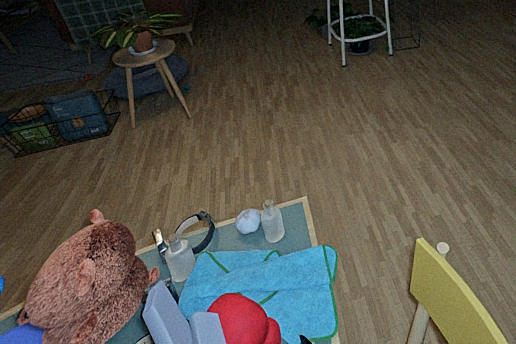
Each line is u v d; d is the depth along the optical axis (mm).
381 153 1974
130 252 648
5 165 2097
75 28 2807
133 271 669
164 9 2957
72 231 1689
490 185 1759
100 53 3174
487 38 3084
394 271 1425
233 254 738
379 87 2519
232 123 2260
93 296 607
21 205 1854
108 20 2834
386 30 2825
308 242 763
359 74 2679
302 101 2421
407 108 2302
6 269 1613
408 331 1256
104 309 634
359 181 1816
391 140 2057
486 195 1711
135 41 1938
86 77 2783
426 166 1880
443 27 3313
